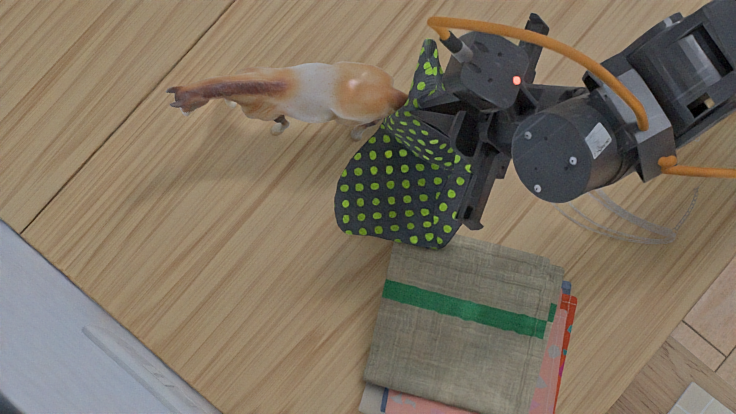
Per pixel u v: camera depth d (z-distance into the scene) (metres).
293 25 1.167
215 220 1.138
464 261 1.124
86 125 1.151
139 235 1.135
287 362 1.118
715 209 1.142
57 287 1.022
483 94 0.861
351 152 1.148
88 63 1.160
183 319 1.124
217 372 1.116
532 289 1.116
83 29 1.165
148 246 1.134
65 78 1.158
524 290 1.115
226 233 1.136
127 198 1.140
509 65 0.872
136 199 1.140
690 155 1.149
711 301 1.867
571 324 1.123
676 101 0.821
